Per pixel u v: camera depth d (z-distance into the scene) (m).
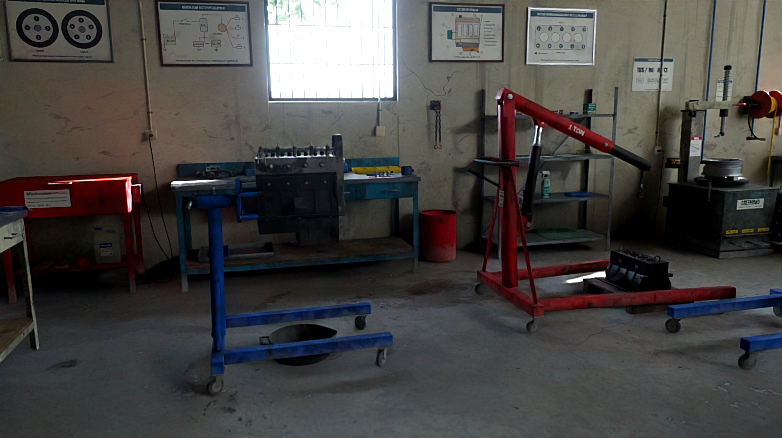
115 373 3.134
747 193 5.381
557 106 5.892
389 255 4.957
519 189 5.938
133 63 4.848
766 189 5.416
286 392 2.887
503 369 3.115
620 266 4.301
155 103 4.940
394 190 4.827
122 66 4.831
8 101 4.667
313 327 3.501
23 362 3.297
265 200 3.054
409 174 4.978
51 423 2.630
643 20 5.975
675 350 3.339
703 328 3.673
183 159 5.071
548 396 2.812
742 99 6.442
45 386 2.996
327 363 3.220
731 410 2.665
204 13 4.914
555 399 2.782
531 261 5.392
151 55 4.872
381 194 4.850
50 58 4.684
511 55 5.677
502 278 4.005
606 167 6.152
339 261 4.854
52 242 4.918
